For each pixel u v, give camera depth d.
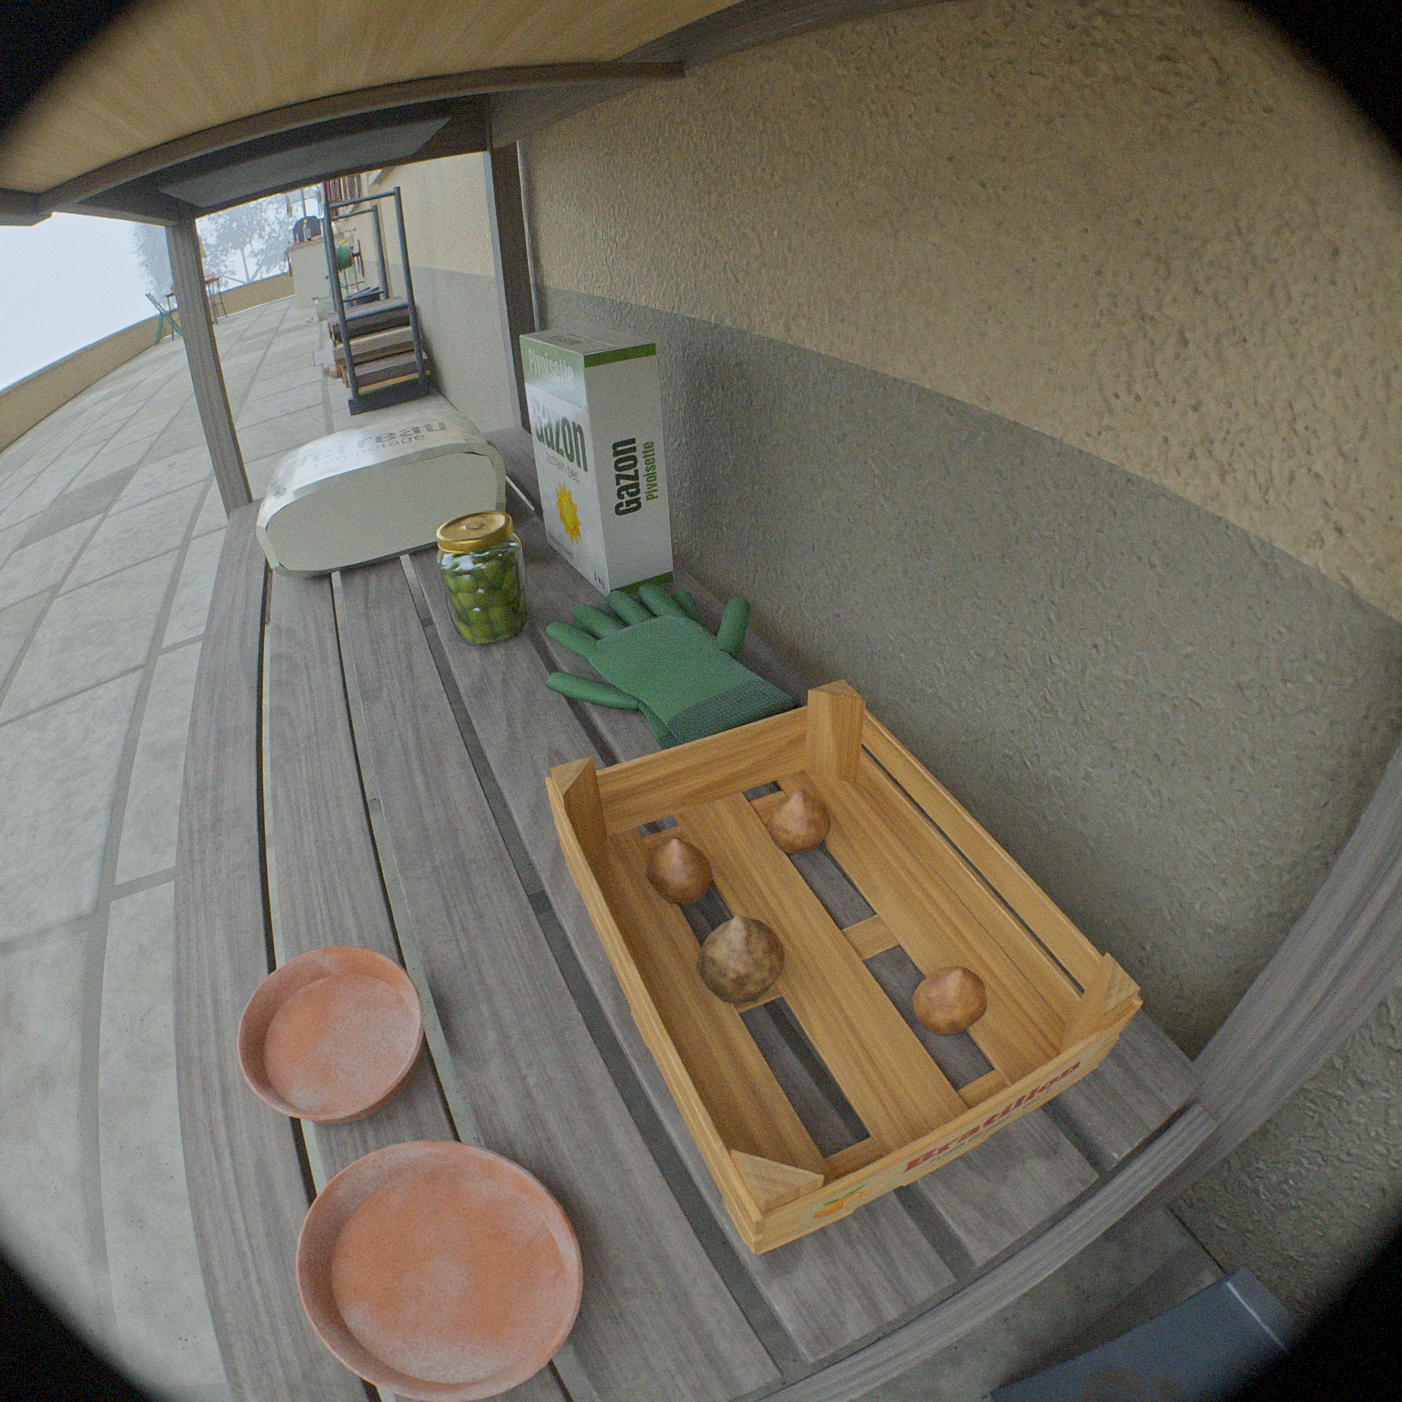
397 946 0.441
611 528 0.718
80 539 1.828
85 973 0.645
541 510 0.979
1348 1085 0.276
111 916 0.715
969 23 0.302
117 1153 0.478
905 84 0.370
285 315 7.266
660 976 0.412
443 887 0.477
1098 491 0.378
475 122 0.975
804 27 0.359
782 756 0.521
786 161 0.508
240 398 3.166
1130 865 0.429
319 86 0.353
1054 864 0.499
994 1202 0.292
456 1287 0.267
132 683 1.123
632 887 0.465
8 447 4.198
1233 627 0.321
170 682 1.120
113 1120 0.506
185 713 1.043
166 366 5.600
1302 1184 0.303
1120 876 0.440
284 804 0.544
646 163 0.704
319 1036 0.379
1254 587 0.302
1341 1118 0.279
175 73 0.222
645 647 0.617
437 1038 0.617
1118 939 0.451
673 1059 0.308
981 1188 0.299
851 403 0.558
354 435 0.925
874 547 0.594
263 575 0.888
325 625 0.765
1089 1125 0.315
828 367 0.567
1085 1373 0.264
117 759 0.952
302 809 0.539
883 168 0.424
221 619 0.802
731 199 0.595
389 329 2.569
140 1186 0.457
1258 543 0.293
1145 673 0.385
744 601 0.667
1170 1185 0.351
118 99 0.220
